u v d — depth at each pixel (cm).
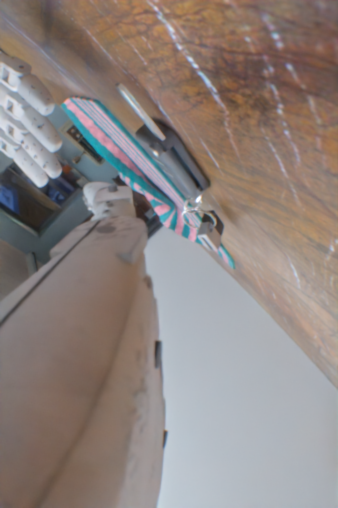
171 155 15.3
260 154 8.7
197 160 15.9
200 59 6.8
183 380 69.9
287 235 12.6
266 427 50.3
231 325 69.8
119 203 8.2
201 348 71.8
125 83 13.9
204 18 5.0
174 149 15.4
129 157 40.6
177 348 76.4
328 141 5.2
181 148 15.3
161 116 14.3
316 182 7.0
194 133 12.5
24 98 13.9
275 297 32.5
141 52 9.1
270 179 9.6
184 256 92.1
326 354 27.9
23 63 13.5
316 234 9.5
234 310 71.5
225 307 73.7
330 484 34.7
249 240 21.2
